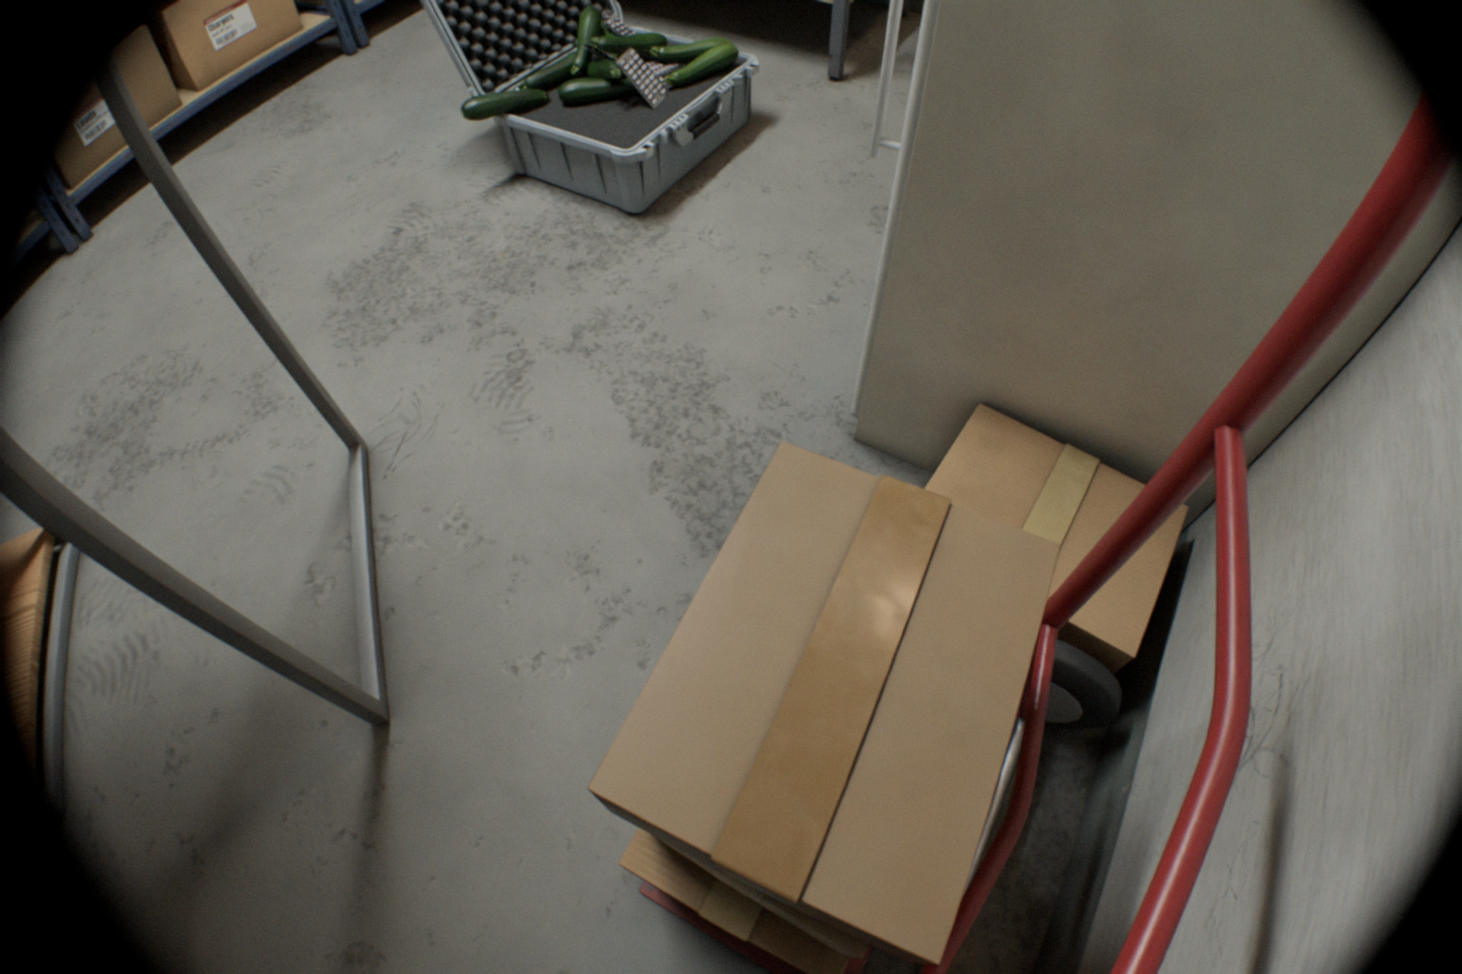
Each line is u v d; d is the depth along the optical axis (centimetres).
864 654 39.1
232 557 101.2
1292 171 52.7
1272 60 47.3
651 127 139.4
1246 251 60.2
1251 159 53.9
